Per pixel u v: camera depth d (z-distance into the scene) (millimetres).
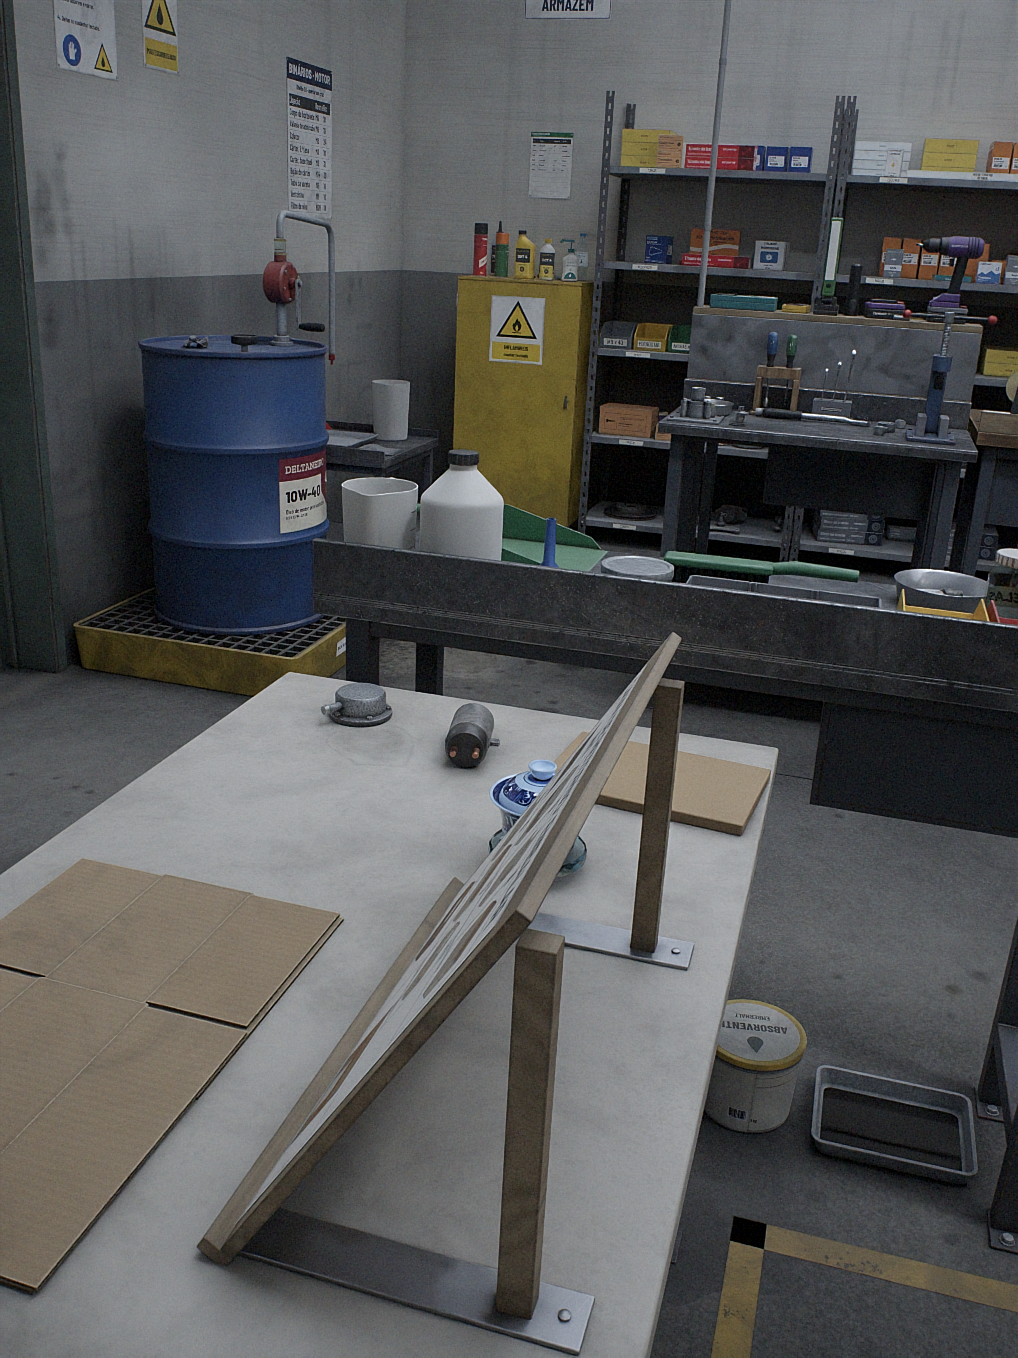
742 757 1455
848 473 3764
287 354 3491
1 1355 639
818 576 1683
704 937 1071
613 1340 669
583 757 867
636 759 1401
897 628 1459
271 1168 765
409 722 1510
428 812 1278
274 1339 659
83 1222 721
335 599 1675
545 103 5512
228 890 1095
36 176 3310
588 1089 871
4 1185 745
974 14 4901
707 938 1070
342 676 3823
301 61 4664
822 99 5172
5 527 3600
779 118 5246
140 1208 743
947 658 1453
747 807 1294
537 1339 663
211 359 3421
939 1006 2280
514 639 1614
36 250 3357
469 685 3800
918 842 2921
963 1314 1606
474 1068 887
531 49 5453
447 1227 742
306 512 3721
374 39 5272
